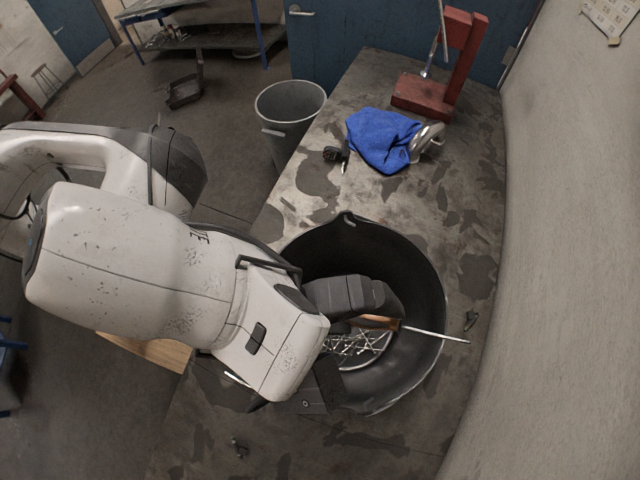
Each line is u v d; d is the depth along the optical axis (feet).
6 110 6.922
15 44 5.727
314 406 0.624
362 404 1.271
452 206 2.467
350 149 2.734
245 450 1.670
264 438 1.745
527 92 2.326
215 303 0.489
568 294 1.193
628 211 0.812
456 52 3.279
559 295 1.280
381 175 2.605
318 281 0.764
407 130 2.659
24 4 5.011
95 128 0.576
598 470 0.472
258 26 6.222
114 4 9.710
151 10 5.906
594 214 1.102
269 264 0.576
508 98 2.936
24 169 0.500
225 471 1.614
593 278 1.005
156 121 7.124
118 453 3.666
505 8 2.223
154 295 0.397
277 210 2.478
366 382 1.607
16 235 0.906
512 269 2.017
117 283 0.351
